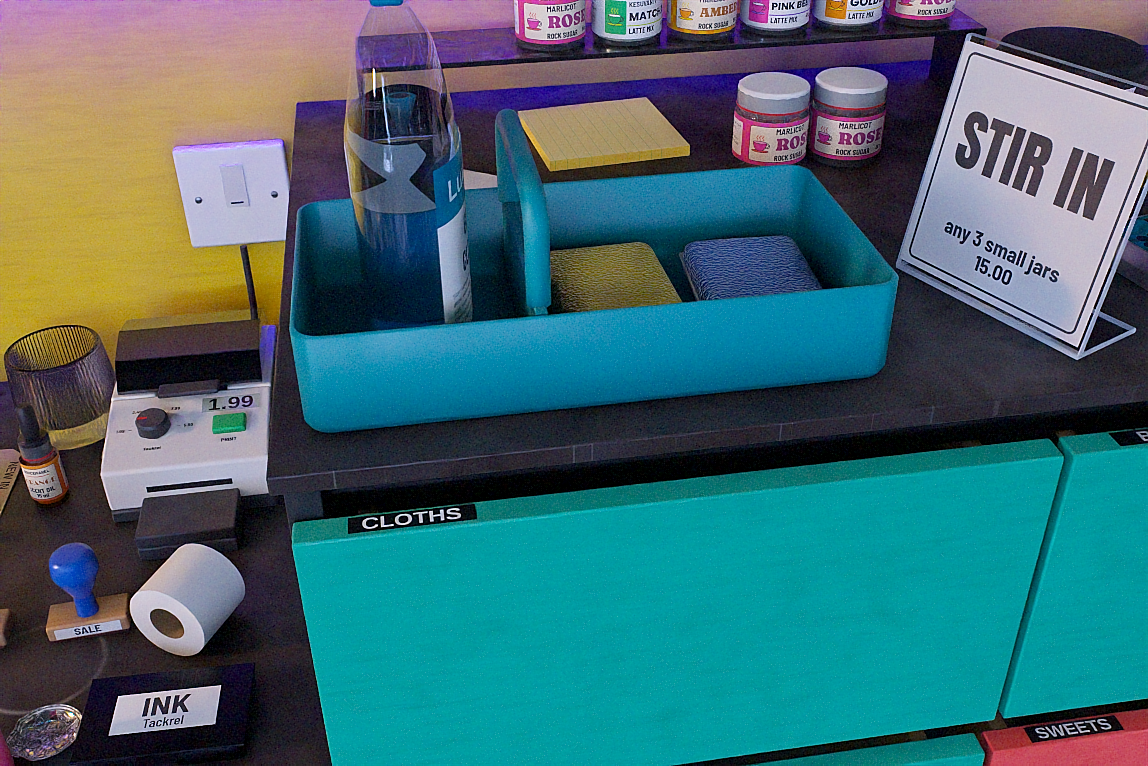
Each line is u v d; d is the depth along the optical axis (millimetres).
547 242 539
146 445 863
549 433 564
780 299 562
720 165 828
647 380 575
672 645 644
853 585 642
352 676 618
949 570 647
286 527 865
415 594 594
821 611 649
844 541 623
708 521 600
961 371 605
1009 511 630
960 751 744
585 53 841
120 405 891
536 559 595
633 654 643
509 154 574
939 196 666
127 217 974
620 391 576
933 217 671
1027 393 588
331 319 648
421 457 549
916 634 671
